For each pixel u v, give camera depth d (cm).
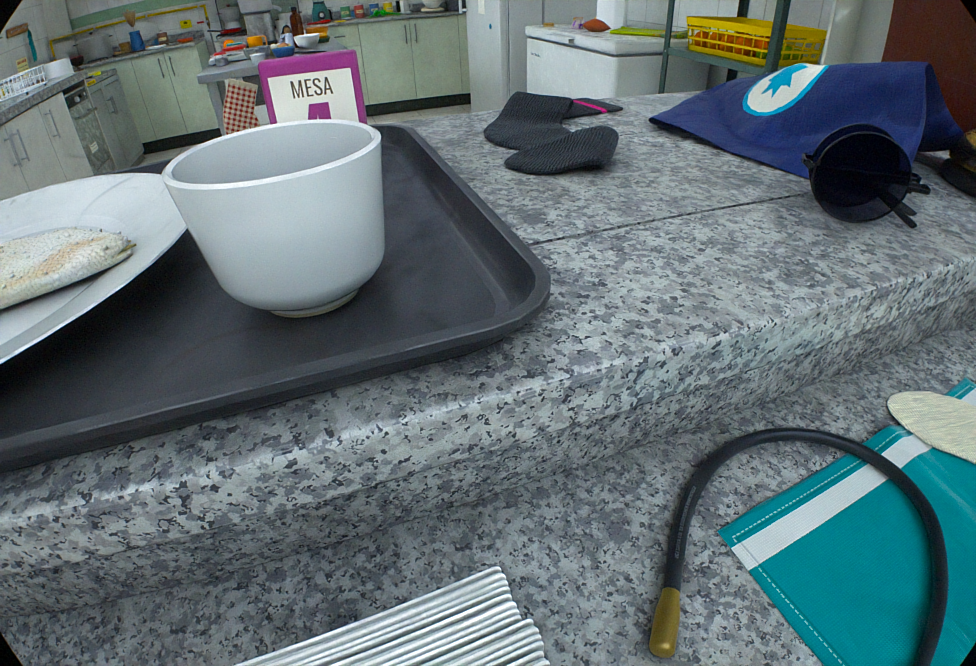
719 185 30.7
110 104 347.3
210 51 436.7
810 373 34.9
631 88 216.0
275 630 23.6
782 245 24.1
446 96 489.2
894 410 33.1
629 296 20.8
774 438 31.6
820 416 33.7
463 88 484.5
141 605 24.3
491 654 12.7
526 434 17.9
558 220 27.1
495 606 13.9
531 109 44.3
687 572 25.4
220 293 21.8
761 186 30.6
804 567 24.9
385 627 13.4
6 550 12.9
